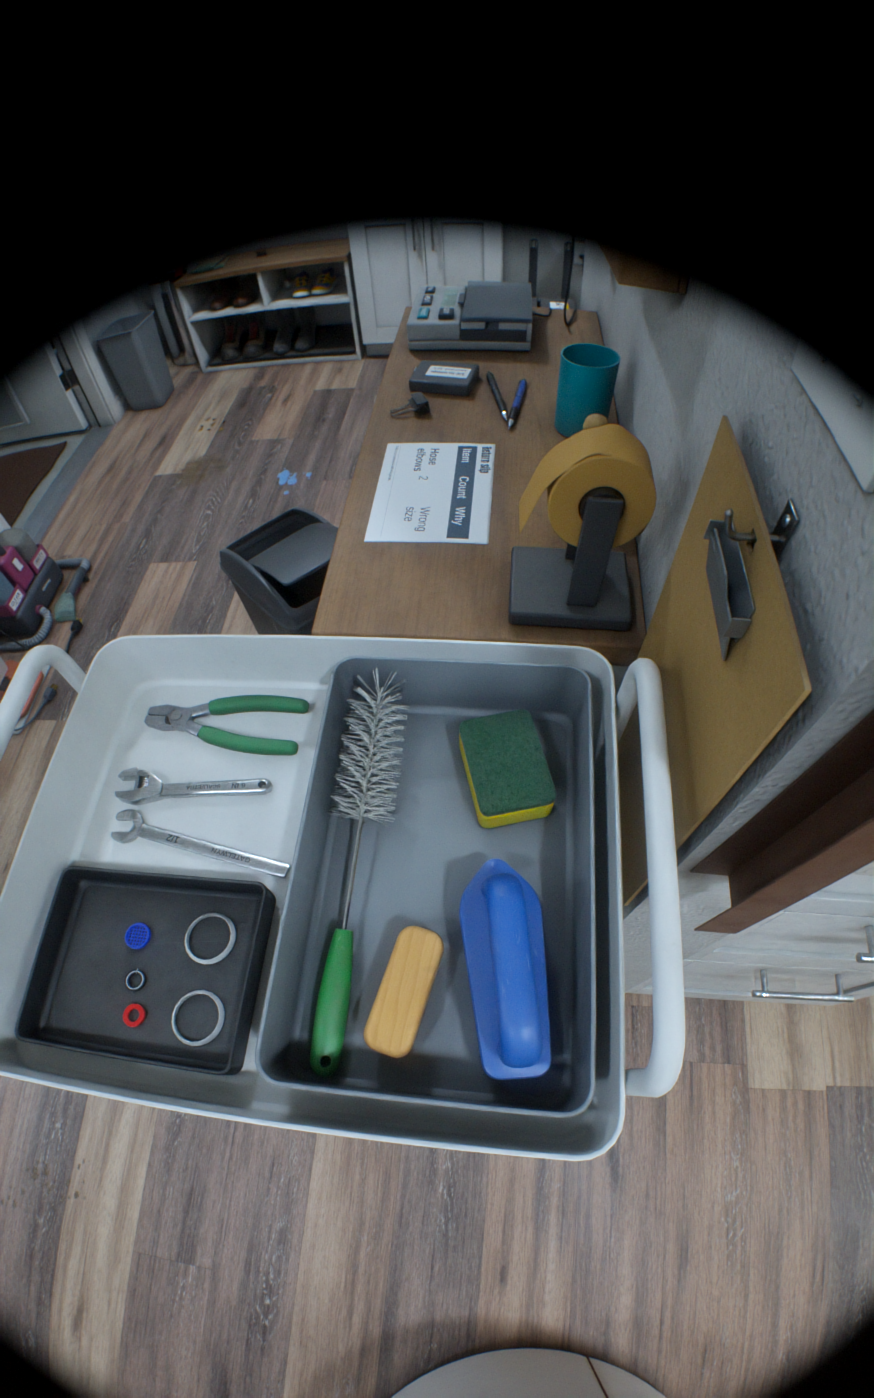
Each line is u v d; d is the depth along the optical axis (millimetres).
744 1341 950
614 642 535
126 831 506
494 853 474
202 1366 989
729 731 310
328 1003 412
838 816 294
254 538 1287
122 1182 1134
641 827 484
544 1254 1048
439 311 735
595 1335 983
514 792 457
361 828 460
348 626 561
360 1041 423
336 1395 963
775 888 313
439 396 722
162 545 1887
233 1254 1074
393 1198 1103
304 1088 349
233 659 530
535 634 544
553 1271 1034
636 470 406
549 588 540
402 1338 1002
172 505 1976
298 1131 1162
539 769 464
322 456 2027
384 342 2227
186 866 489
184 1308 1034
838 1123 1095
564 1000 425
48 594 1786
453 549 596
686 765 380
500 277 1916
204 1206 1111
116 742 544
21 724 1610
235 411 2214
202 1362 992
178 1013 438
